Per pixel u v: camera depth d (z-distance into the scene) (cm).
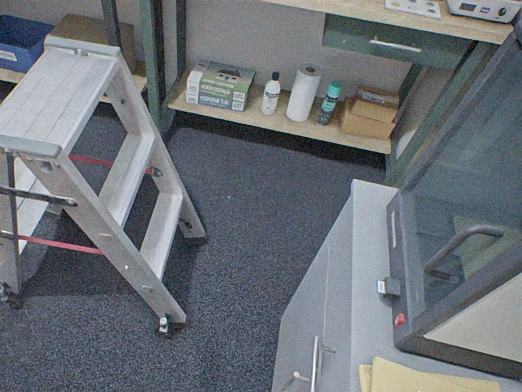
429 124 136.4
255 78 191.8
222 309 138.2
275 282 146.3
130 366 124.1
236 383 123.2
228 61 187.9
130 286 141.1
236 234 158.6
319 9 110.8
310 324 86.3
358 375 52.4
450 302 42.9
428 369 53.6
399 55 120.0
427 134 139.7
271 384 123.8
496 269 36.6
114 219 87.8
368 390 50.1
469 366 53.1
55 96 82.1
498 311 40.8
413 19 107.0
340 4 108.5
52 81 85.2
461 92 132.5
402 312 53.9
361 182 74.8
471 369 54.0
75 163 176.5
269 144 193.6
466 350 49.6
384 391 49.0
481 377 53.4
